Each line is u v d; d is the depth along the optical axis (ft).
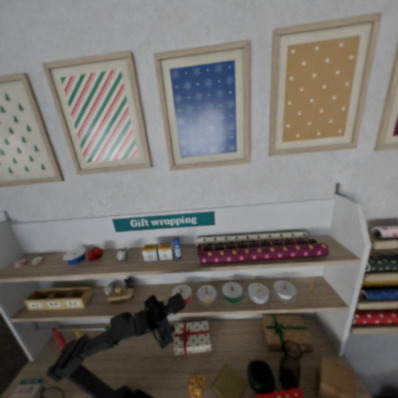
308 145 2.377
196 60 2.119
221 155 2.467
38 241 3.060
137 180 2.668
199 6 1.978
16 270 2.738
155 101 2.308
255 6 1.958
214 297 2.739
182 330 3.235
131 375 2.815
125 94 2.269
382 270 2.517
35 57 2.204
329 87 2.150
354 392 2.148
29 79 2.286
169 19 2.026
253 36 2.045
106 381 2.776
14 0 2.030
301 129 2.315
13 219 2.982
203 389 2.544
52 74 2.231
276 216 2.721
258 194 2.659
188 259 2.565
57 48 2.163
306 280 2.983
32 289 3.247
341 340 2.698
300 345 2.807
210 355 2.963
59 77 2.239
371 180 2.521
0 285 2.766
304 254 2.275
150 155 2.538
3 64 2.244
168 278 3.204
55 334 3.007
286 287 2.750
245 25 2.015
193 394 2.497
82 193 2.775
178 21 2.029
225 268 2.347
